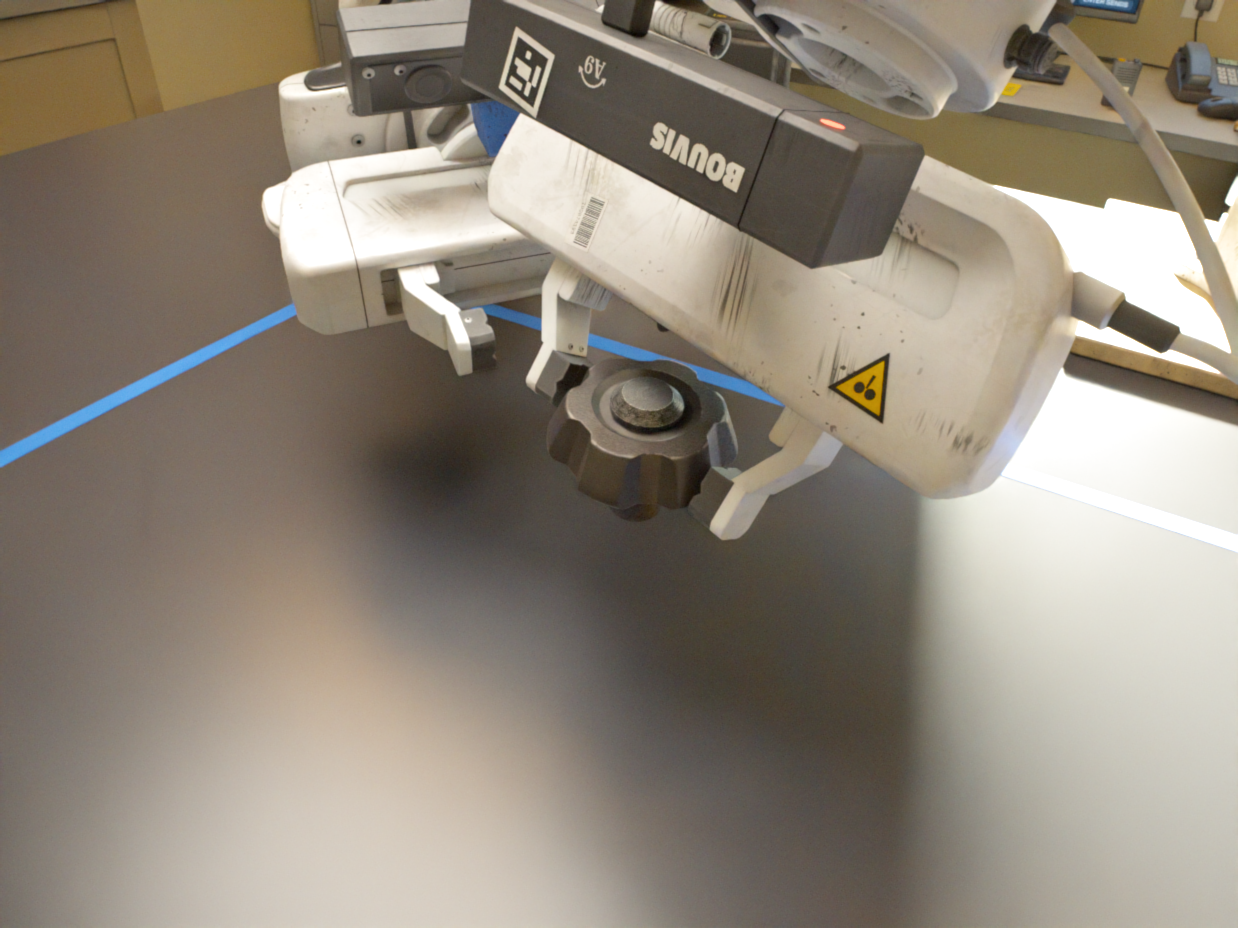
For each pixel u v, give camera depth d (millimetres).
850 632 334
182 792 269
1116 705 308
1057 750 292
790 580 356
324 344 502
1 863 247
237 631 324
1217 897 250
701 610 341
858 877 254
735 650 325
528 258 352
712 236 250
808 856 259
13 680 301
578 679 311
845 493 404
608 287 273
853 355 225
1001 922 244
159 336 505
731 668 318
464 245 327
